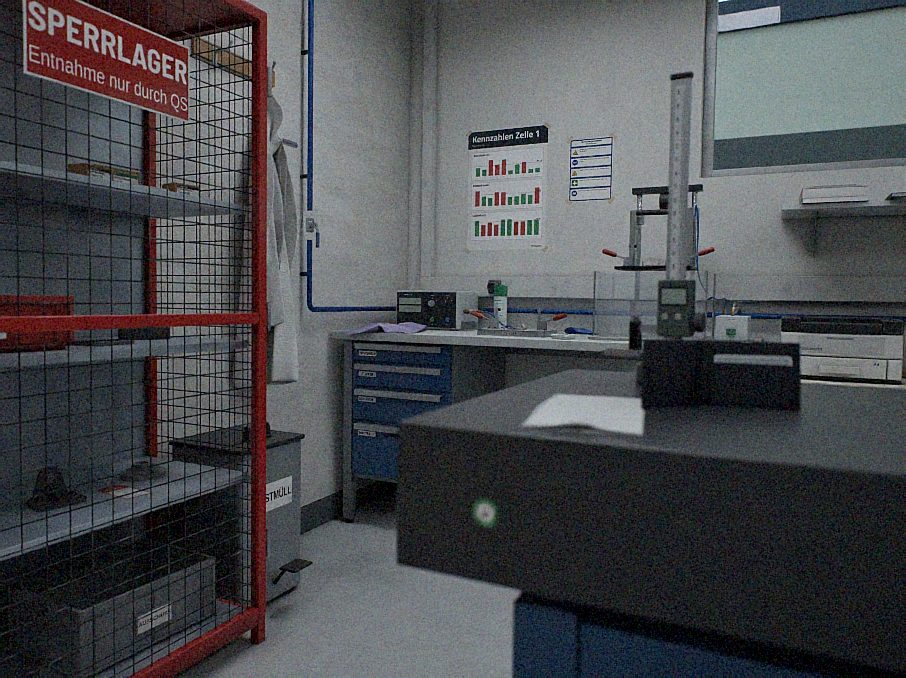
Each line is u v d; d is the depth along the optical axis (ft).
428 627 6.840
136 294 6.857
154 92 5.086
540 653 2.315
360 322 10.603
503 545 2.129
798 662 2.031
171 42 5.209
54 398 6.120
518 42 10.862
